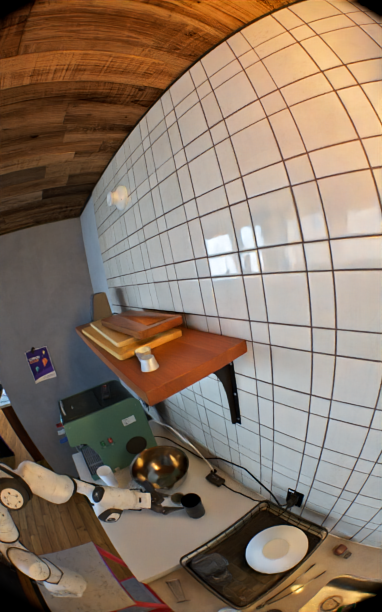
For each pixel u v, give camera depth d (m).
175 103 0.497
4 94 0.223
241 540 0.495
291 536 0.371
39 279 1.543
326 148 0.273
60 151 0.691
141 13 0.141
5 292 1.360
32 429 1.444
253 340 0.552
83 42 0.189
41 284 1.556
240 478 0.788
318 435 0.438
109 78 0.371
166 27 0.208
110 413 0.956
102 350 0.701
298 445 0.497
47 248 1.566
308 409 0.456
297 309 0.431
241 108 0.362
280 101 0.288
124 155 0.820
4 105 0.265
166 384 0.433
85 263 1.782
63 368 1.677
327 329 0.385
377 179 0.225
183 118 0.499
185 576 0.358
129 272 1.054
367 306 0.307
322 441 0.429
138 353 0.544
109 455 0.938
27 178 0.770
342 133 0.235
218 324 0.644
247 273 0.512
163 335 0.684
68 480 0.489
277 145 0.345
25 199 0.978
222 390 0.715
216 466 0.934
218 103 0.397
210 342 0.603
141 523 0.617
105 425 0.938
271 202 0.406
